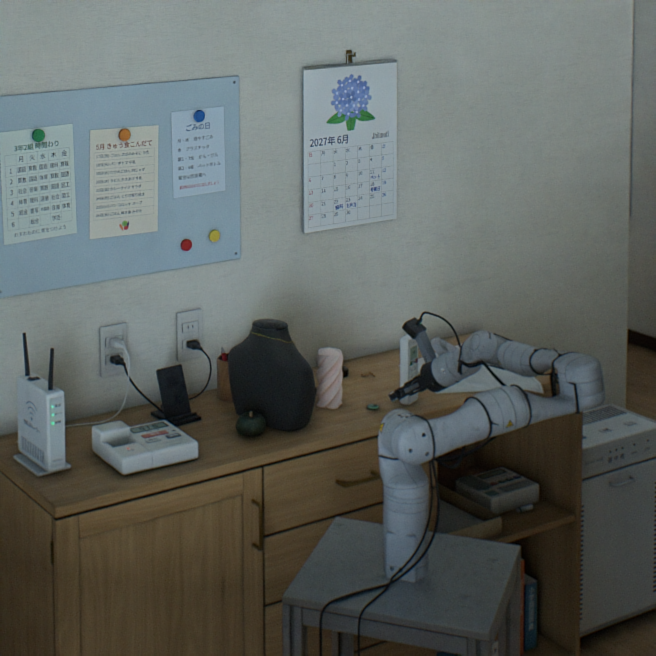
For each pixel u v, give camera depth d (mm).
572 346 4411
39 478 3147
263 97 3735
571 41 4311
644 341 6859
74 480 3134
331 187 3860
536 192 4281
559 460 3908
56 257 3444
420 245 4056
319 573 2866
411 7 3974
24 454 3255
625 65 4442
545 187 4299
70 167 3444
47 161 3411
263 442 3342
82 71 3451
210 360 3605
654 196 6764
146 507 3114
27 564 3144
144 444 3222
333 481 3383
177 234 3619
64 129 3428
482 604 2732
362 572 2869
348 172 3886
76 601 3039
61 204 3439
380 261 3983
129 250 3549
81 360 3508
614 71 4418
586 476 4094
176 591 3179
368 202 3931
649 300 6828
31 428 3213
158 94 3560
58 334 3469
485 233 4184
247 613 3279
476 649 2641
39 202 3408
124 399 3474
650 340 6826
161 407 3572
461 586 2805
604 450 4126
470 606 2725
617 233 4479
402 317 4041
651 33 6723
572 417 3856
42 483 3120
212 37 3638
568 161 4342
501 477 3987
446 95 4066
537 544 4003
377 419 3483
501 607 2767
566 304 4383
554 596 3956
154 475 3156
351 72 3867
